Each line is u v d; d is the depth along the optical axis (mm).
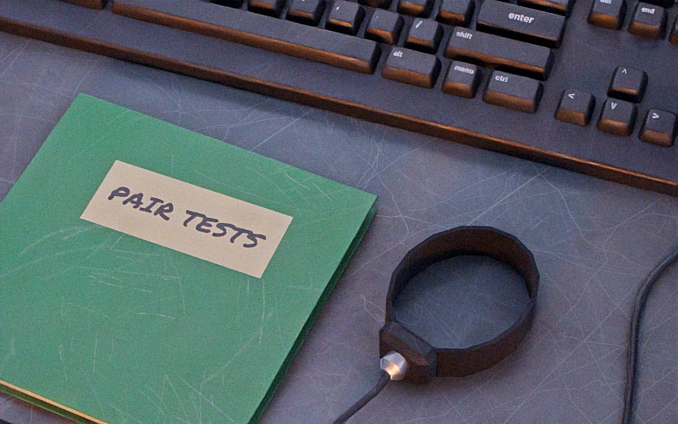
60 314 726
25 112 802
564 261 742
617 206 756
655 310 726
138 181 762
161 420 696
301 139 785
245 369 707
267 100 798
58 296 731
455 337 724
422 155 777
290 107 796
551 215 755
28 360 715
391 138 783
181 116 796
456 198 763
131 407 700
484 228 731
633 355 711
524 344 720
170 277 734
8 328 724
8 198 761
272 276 731
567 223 753
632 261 740
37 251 744
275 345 713
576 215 755
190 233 745
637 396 704
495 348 704
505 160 773
